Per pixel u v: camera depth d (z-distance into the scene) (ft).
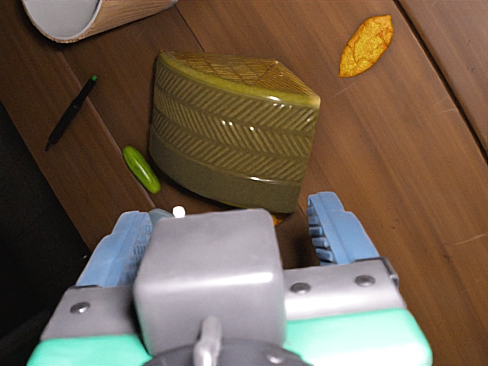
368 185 1.218
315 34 1.140
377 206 1.226
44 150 1.894
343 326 0.285
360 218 1.265
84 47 1.563
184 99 1.043
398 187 1.176
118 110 1.587
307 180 1.308
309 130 0.994
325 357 0.262
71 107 1.645
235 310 0.257
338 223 0.479
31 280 8.742
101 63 1.549
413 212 1.179
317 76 1.179
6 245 8.775
